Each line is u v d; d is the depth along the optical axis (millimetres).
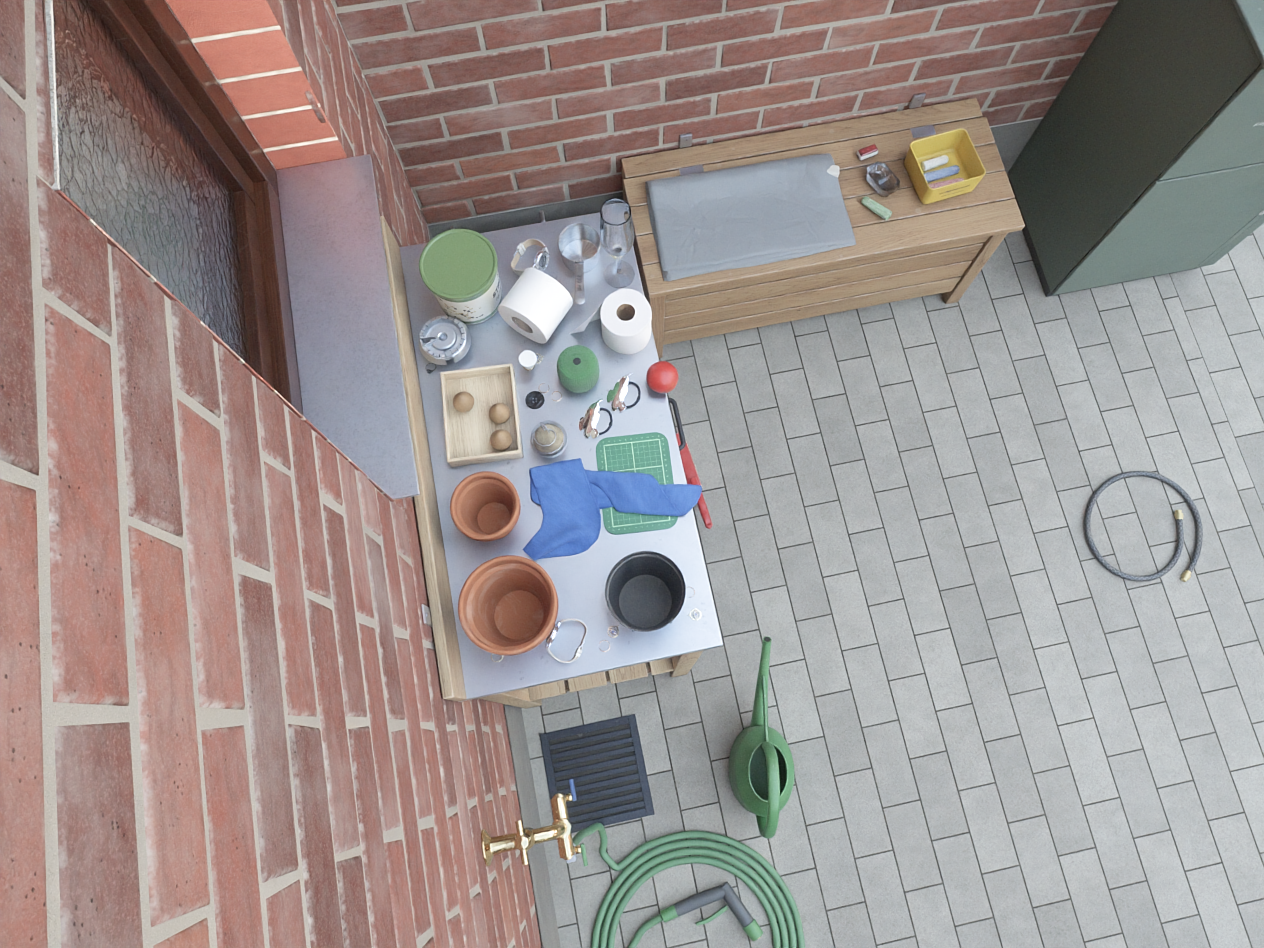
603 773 2292
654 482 1598
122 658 546
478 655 1526
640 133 2192
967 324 2650
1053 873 2250
